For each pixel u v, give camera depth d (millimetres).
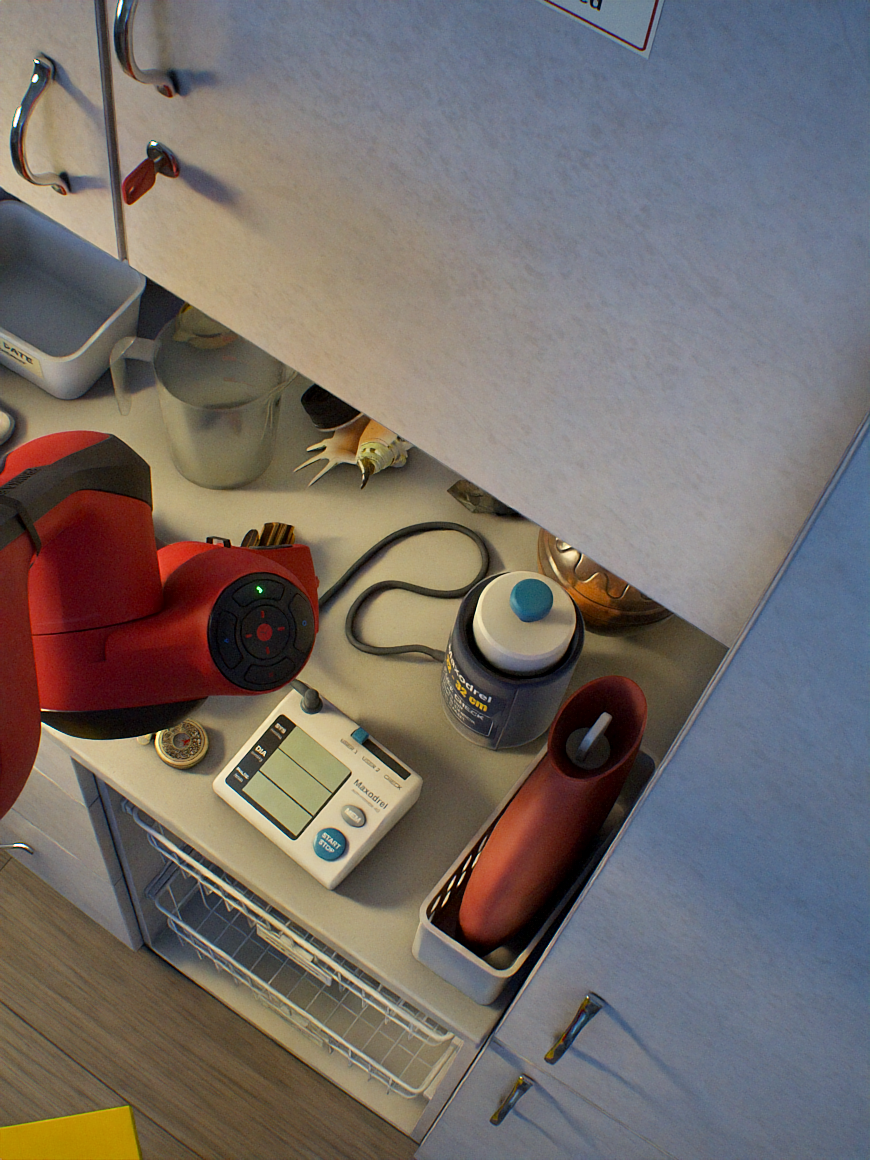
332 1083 2071
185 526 1442
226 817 1311
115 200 918
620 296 711
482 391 837
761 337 674
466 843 1322
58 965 2108
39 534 788
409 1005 2036
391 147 728
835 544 514
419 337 834
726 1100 1018
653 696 1407
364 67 695
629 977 946
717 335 690
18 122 856
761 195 611
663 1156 1224
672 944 864
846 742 600
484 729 1330
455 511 1479
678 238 659
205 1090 2047
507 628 1244
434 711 1378
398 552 1452
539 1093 1300
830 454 703
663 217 655
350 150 748
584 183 668
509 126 669
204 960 2037
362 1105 2060
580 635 1274
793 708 606
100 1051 2057
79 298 1555
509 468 877
